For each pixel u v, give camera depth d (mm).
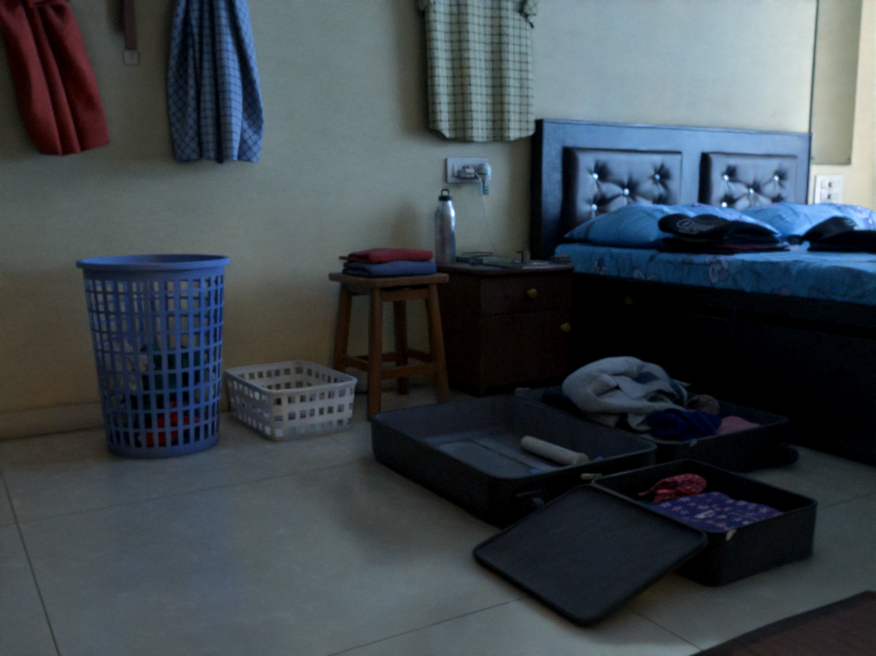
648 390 2312
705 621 1393
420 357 2858
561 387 2539
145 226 2592
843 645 1298
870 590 1483
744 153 3785
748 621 1392
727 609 1433
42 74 2320
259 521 1831
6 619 1408
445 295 3020
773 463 2172
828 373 2267
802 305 2318
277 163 2779
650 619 1400
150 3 2518
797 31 3985
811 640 1313
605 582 1458
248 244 2764
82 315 2532
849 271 2215
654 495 1817
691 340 2664
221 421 2653
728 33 3756
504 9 3072
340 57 2843
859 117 4305
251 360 2819
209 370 2330
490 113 3120
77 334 2531
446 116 3025
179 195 2632
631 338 2891
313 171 2846
